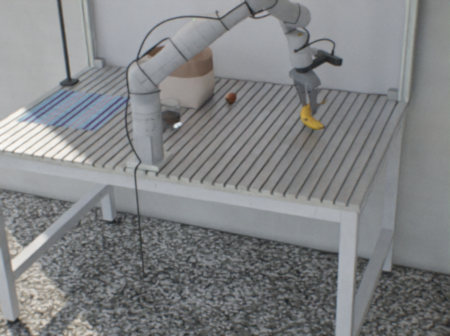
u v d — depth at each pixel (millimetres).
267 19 3079
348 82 3075
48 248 3237
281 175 2470
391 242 3198
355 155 2581
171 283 3309
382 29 2937
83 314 3138
